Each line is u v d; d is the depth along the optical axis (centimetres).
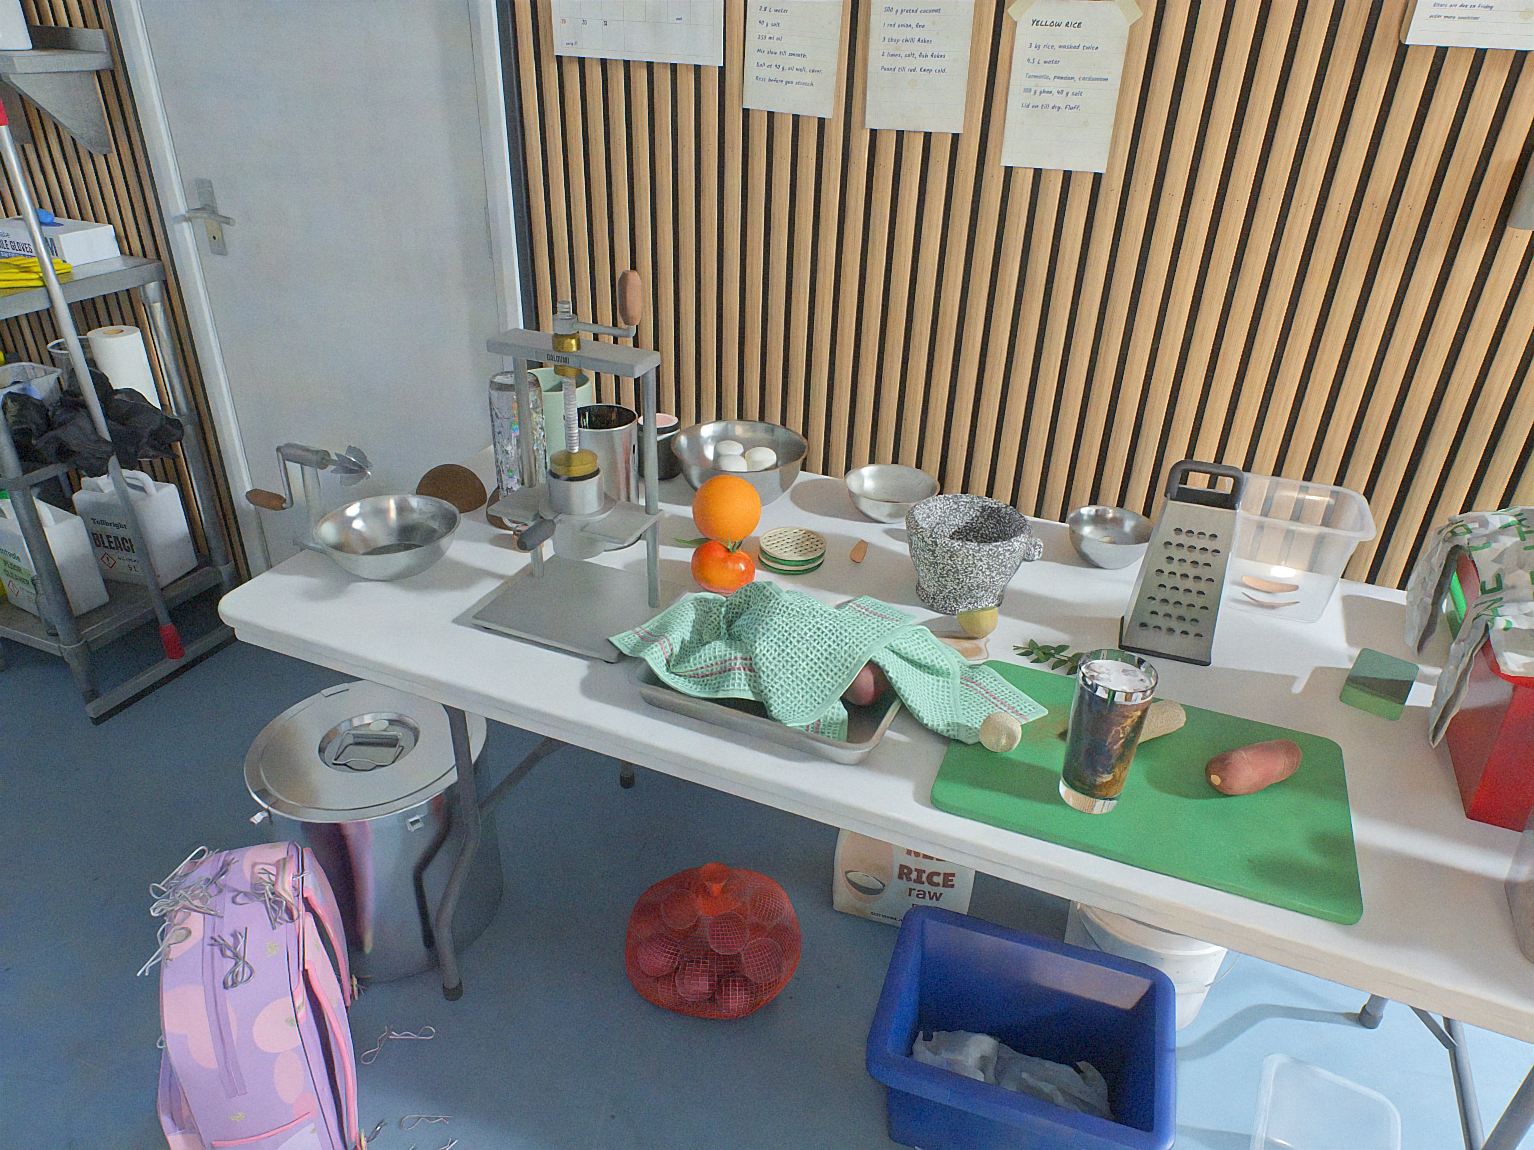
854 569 147.5
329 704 177.0
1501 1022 88.0
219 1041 122.6
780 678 115.8
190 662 245.7
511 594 134.6
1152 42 137.4
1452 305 136.6
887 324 167.5
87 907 183.1
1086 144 144.7
